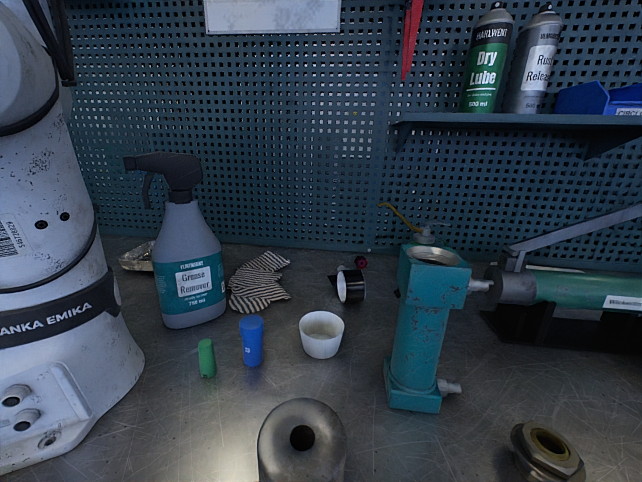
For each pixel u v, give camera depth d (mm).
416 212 695
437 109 616
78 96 711
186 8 616
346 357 379
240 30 613
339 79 622
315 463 203
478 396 325
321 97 639
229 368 355
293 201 727
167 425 282
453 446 270
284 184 715
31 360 246
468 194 665
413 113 492
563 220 656
